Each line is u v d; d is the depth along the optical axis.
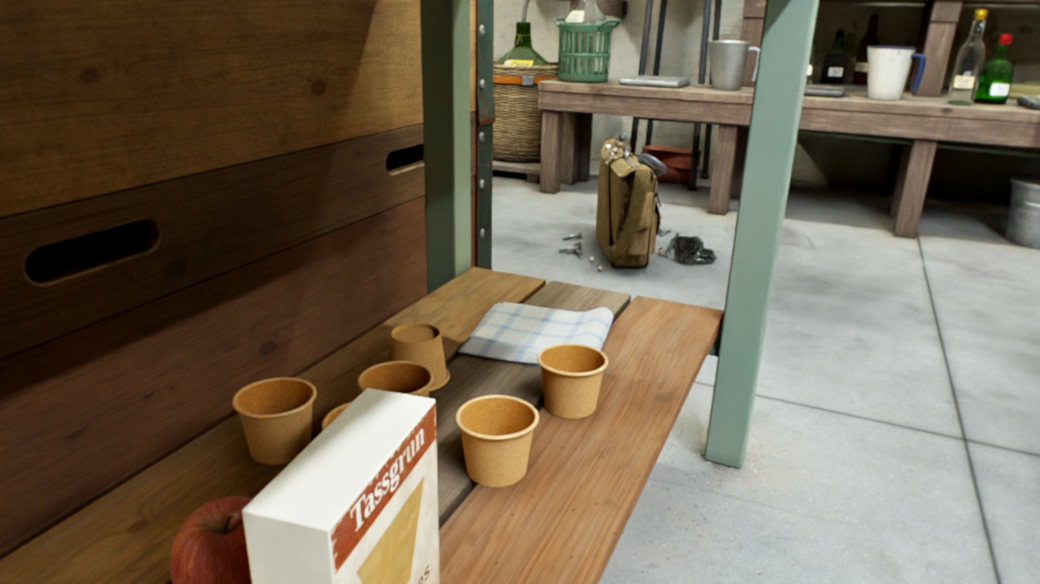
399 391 0.744
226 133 0.844
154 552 0.553
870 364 1.392
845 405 1.241
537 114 2.820
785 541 0.913
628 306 1.045
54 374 0.700
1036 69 2.557
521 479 0.650
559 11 3.188
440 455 0.683
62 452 0.721
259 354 0.958
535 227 2.240
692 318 1.009
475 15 1.333
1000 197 2.728
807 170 2.978
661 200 2.609
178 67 0.769
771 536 0.921
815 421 1.189
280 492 0.361
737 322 0.984
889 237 2.223
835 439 1.139
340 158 1.043
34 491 0.701
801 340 1.490
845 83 2.753
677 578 0.848
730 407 1.029
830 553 0.894
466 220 1.155
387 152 1.148
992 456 1.103
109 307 0.741
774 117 0.881
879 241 2.179
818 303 1.688
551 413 0.758
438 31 1.028
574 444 0.705
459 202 1.123
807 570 0.865
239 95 0.852
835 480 1.037
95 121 0.695
